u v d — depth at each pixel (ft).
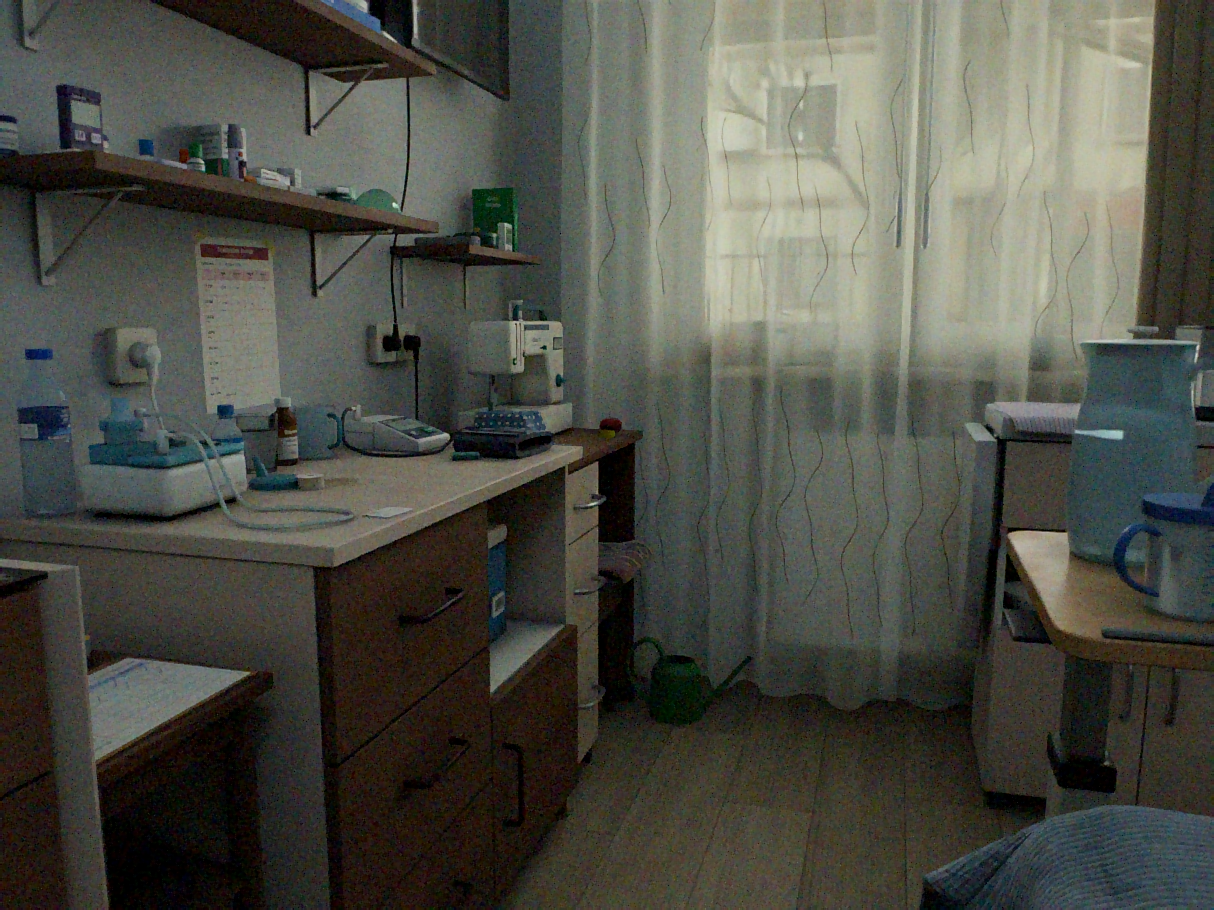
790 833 6.547
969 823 6.669
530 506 6.503
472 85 8.489
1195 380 6.869
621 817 6.759
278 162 5.884
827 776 7.371
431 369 7.977
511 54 9.299
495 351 7.286
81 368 4.511
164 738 3.023
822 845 6.395
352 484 4.905
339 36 5.431
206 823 3.928
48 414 4.007
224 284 5.457
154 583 3.832
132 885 3.490
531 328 7.648
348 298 6.714
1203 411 6.157
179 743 3.199
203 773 3.895
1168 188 7.060
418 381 7.766
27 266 4.198
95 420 4.605
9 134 3.844
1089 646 2.353
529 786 5.795
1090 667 2.873
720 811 6.852
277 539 3.674
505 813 5.433
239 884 3.544
